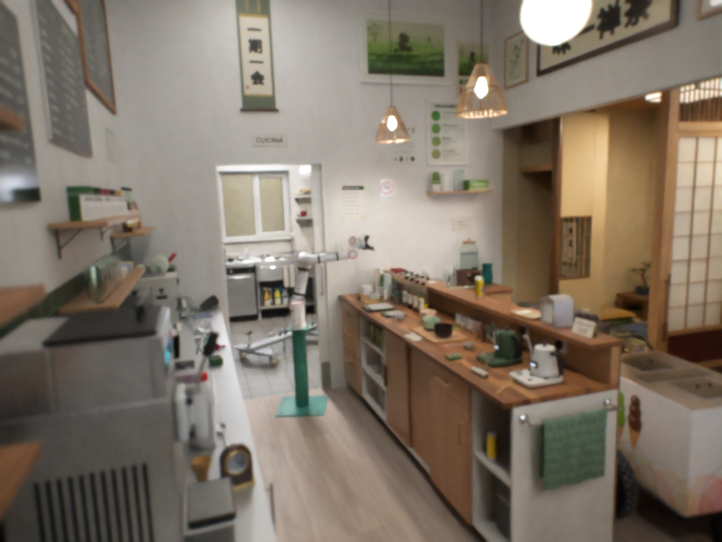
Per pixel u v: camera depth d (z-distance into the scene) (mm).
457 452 2711
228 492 1452
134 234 3187
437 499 3036
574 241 5063
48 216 1892
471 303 3281
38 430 1118
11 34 1612
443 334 3149
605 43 3565
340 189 4602
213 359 2830
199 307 4357
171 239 4216
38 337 1198
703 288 3848
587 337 2409
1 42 1516
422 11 4619
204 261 4320
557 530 2380
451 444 2772
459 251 5059
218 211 4302
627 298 5556
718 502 2478
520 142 5093
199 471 1626
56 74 2133
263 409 4417
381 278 4607
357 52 4486
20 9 1776
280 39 4273
